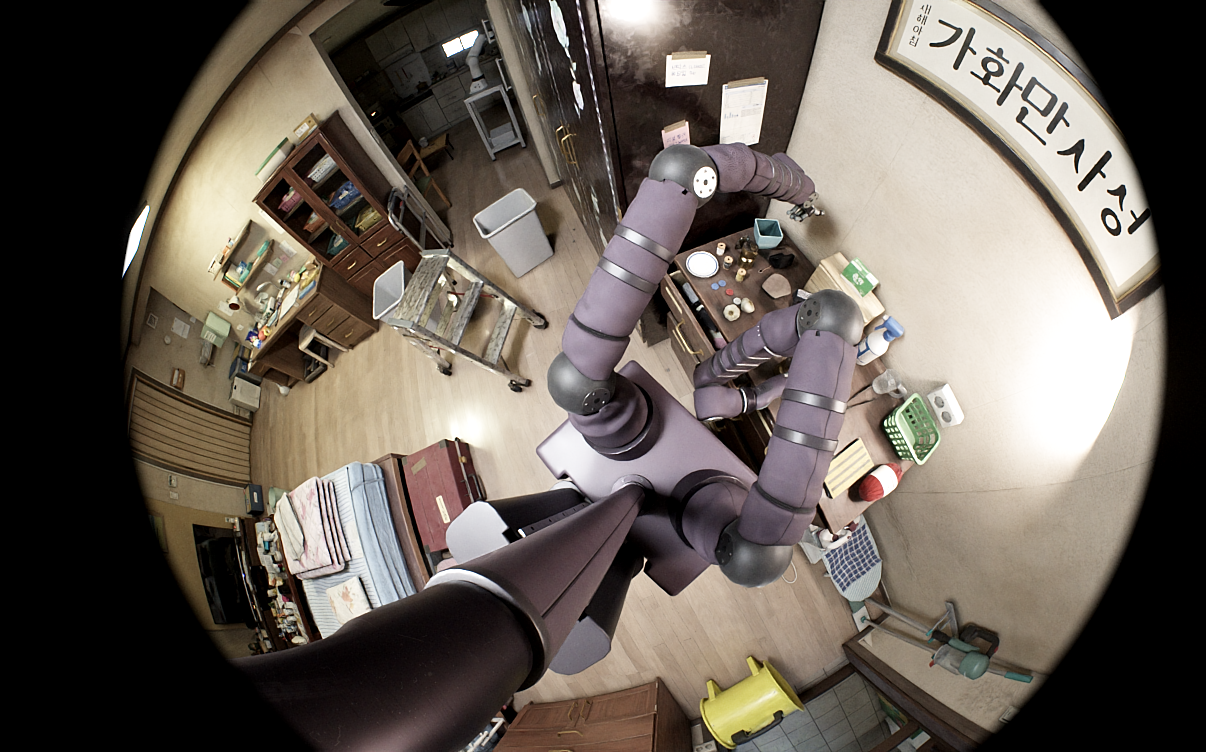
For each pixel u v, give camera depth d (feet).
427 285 3.763
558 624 0.247
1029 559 0.766
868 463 2.227
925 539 2.356
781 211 3.279
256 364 4.401
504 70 10.290
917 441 2.219
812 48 1.523
